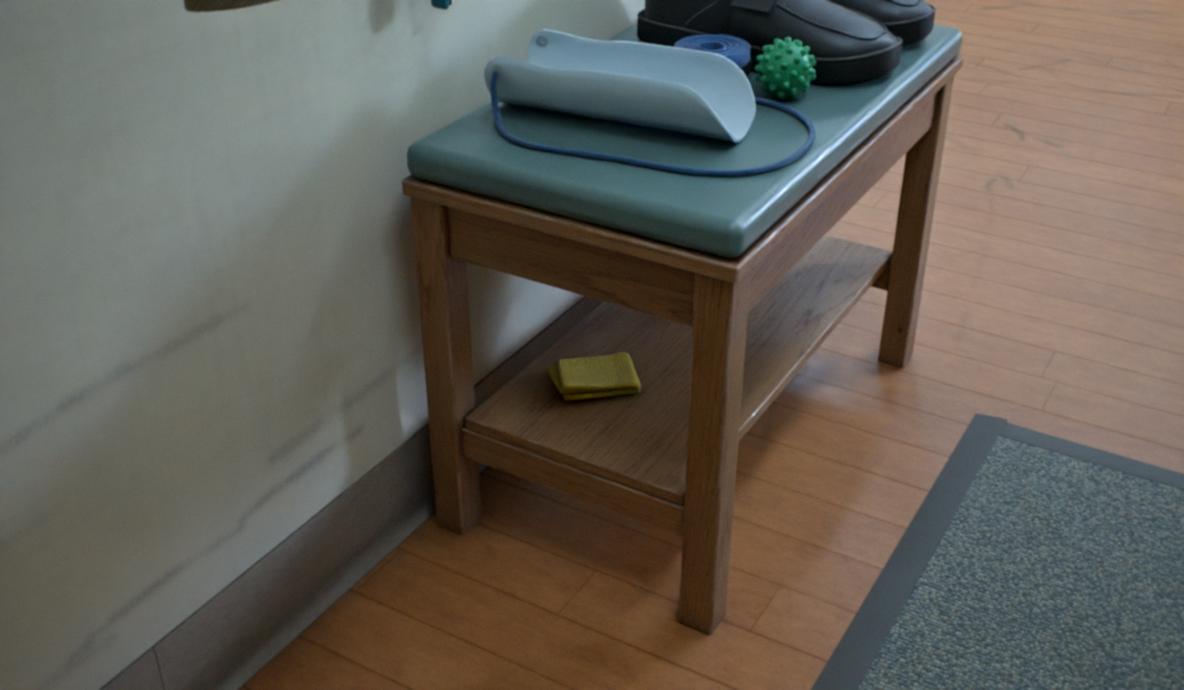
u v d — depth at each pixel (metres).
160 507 1.045
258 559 1.175
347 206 1.152
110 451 0.981
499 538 1.360
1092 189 2.137
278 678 1.187
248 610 1.176
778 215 1.074
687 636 1.236
